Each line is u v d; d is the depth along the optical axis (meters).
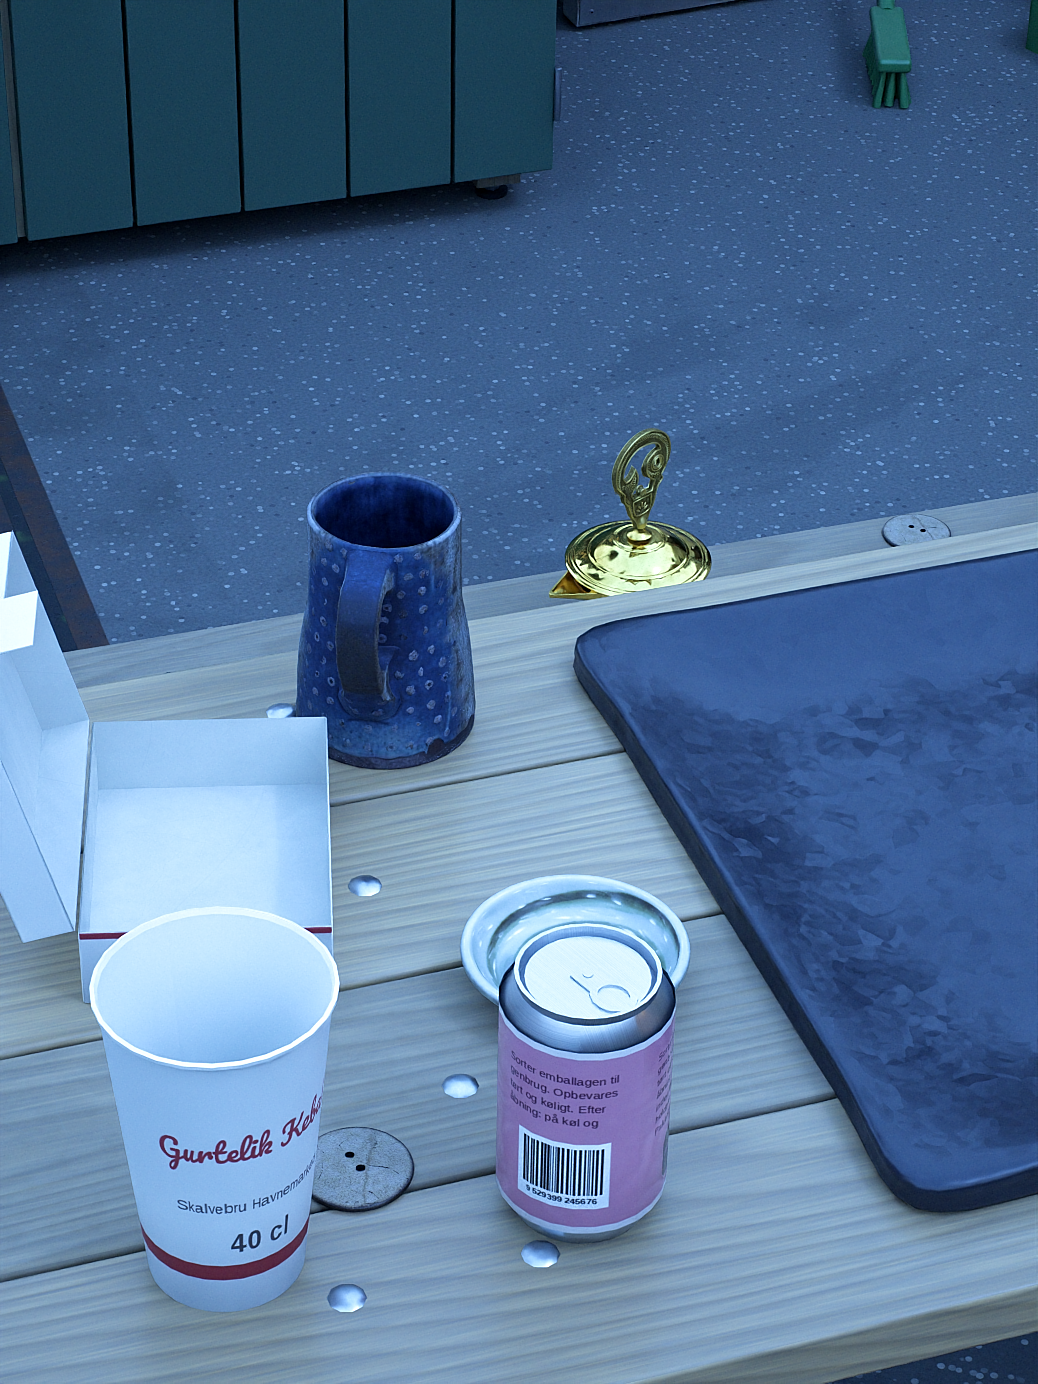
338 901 1.483
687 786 1.532
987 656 1.643
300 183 3.562
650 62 4.005
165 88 3.451
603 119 3.878
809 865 1.504
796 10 4.133
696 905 1.485
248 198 3.552
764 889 1.476
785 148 3.825
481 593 2.226
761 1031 1.417
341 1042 1.407
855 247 3.633
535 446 3.287
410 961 1.451
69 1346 1.265
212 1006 1.283
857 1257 1.310
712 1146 1.360
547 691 1.616
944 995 1.435
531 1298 1.289
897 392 3.383
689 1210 1.330
